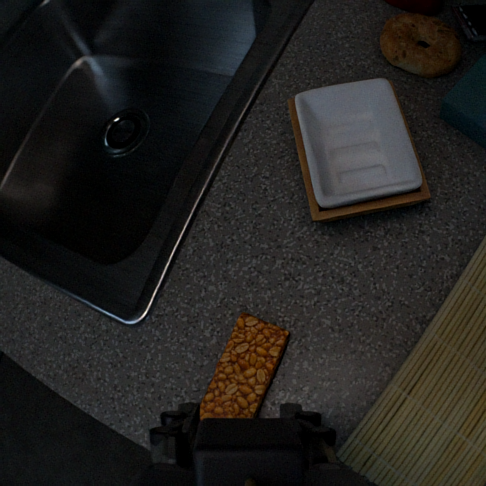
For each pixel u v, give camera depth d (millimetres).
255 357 374
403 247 407
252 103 466
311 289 402
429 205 417
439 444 344
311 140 394
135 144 671
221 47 647
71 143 691
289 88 471
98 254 621
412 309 389
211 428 142
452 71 462
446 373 362
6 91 620
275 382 381
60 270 428
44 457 1243
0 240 448
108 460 1233
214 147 452
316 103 414
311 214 385
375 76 467
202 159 450
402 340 382
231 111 465
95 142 684
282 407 275
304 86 470
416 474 337
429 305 389
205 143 456
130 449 1241
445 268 398
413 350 370
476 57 467
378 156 411
